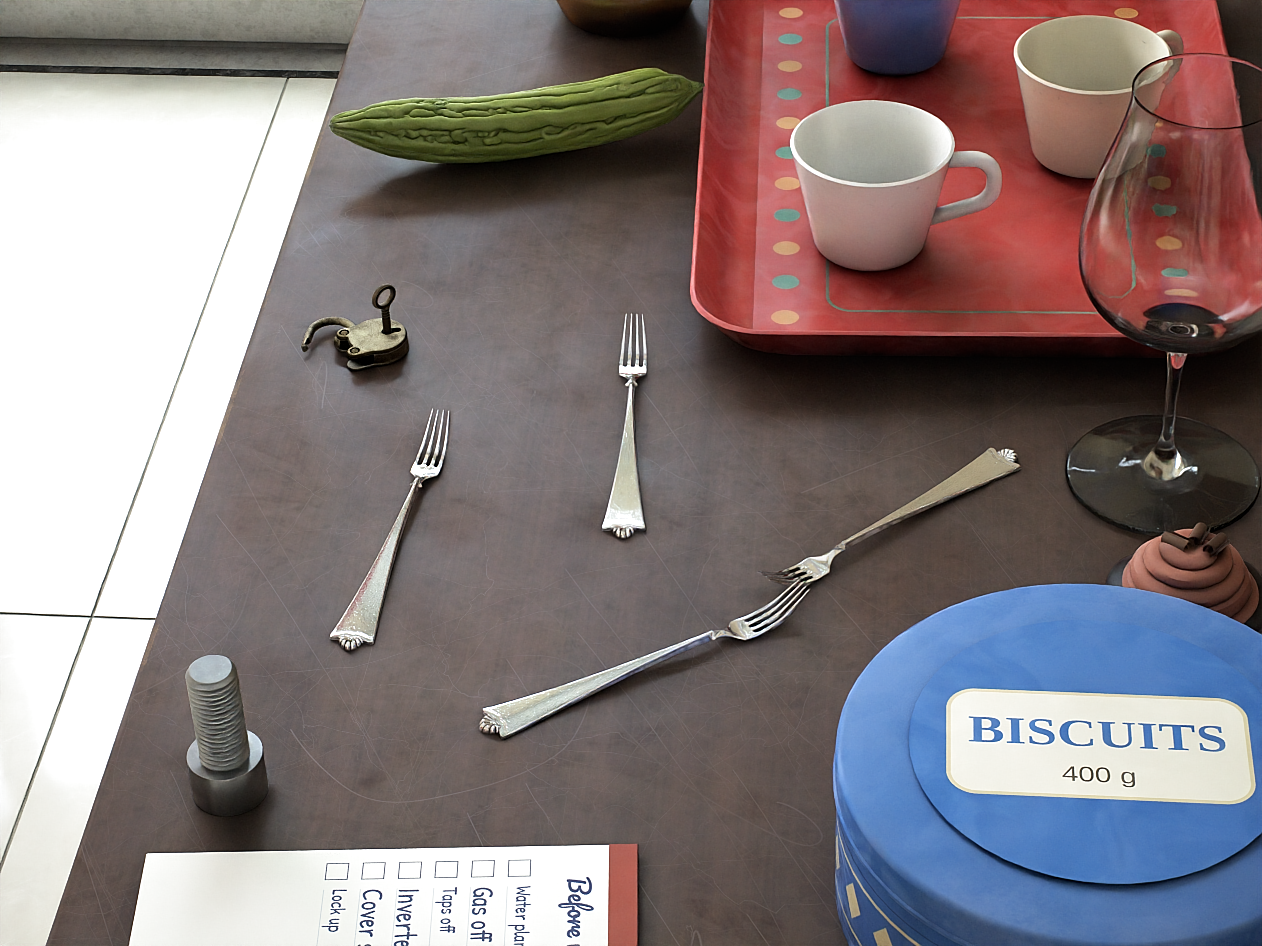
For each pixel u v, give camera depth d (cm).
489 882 105.2
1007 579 118.8
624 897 104.4
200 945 103.1
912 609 117.5
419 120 143.6
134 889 106.2
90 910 105.4
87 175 225.6
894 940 98.2
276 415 129.6
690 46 155.4
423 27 158.0
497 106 144.3
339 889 105.2
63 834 167.1
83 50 240.9
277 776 110.7
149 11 238.5
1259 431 126.4
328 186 145.0
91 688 177.2
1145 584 110.8
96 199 222.7
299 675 115.4
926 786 98.3
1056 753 99.4
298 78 236.8
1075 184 142.5
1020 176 143.2
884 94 150.0
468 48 155.9
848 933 102.2
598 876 105.3
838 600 118.1
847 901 101.5
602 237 140.5
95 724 174.6
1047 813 97.1
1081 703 101.4
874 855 96.9
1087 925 93.3
